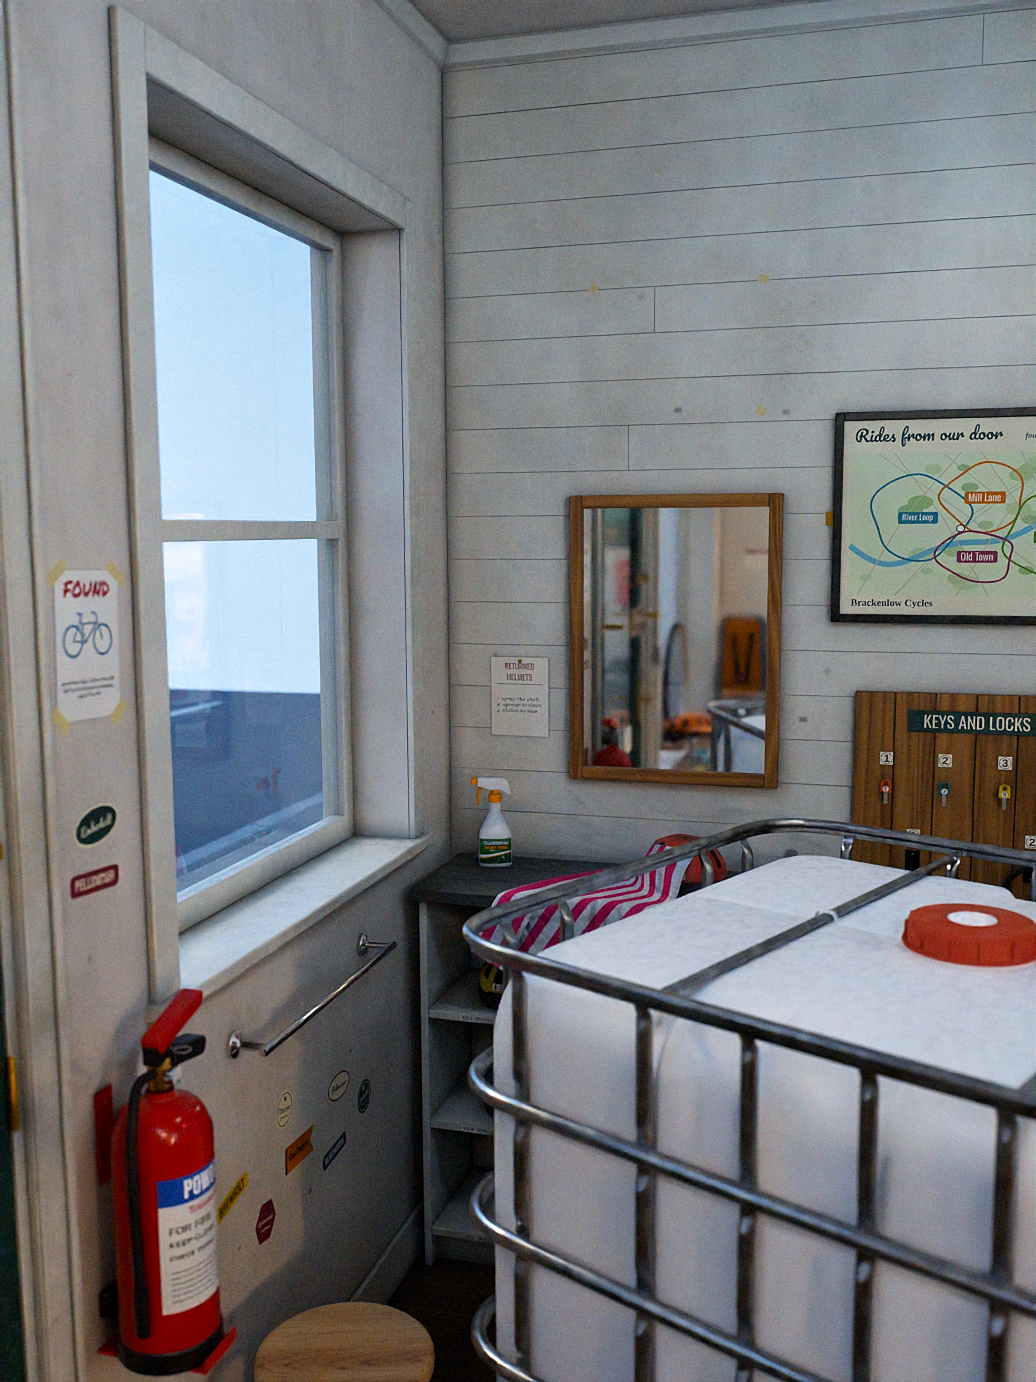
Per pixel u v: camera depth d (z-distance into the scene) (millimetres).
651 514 3101
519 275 3134
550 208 3093
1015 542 2877
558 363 3133
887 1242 1481
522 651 3247
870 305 2917
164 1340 1826
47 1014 1733
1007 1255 1395
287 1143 2486
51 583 1737
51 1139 1749
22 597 1658
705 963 1870
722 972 1827
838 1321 1566
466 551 3257
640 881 2995
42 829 1712
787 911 2125
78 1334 1806
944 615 2935
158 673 1972
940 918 1917
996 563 2893
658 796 3193
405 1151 3108
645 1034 1694
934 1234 1470
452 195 3156
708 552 3074
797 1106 1604
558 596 3203
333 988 2518
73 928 1810
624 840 3231
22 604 1659
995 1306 1415
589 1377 1849
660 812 3197
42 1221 1729
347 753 3054
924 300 2883
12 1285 1702
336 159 2531
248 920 2429
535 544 3204
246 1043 2251
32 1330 1744
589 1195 1815
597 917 2878
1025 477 2855
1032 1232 1394
